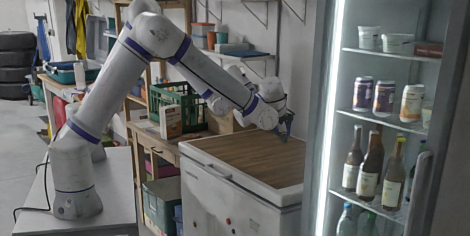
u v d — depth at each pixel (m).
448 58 1.270
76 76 4.250
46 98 5.145
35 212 2.024
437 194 1.451
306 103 2.694
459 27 1.225
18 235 1.867
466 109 1.358
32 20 7.576
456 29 1.233
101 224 1.920
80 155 1.881
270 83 2.215
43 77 4.913
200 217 2.600
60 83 4.612
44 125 6.296
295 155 2.386
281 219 1.980
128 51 1.954
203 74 1.953
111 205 2.084
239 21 3.035
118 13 3.691
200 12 3.393
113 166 2.529
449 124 1.343
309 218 1.935
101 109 2.004
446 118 1.326
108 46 4.568
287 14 2.651
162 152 3.071
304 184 1.899
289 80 2.769
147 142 3.247
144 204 3.569
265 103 2.121
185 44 1.868
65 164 1.871
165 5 3.370
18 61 7.363
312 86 1.728
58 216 1.967
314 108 1.746
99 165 2.544
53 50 6.951
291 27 2.649
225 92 2.015
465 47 1.253
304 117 2.737
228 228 2.364
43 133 5.740
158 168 3.931
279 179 2.096
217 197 2.383
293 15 2.613
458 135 1.385
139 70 1.998
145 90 3.630
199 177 2.495
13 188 4.358
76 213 1.963
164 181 3.619
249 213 2.165
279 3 2.664
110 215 1.994
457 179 1.470
